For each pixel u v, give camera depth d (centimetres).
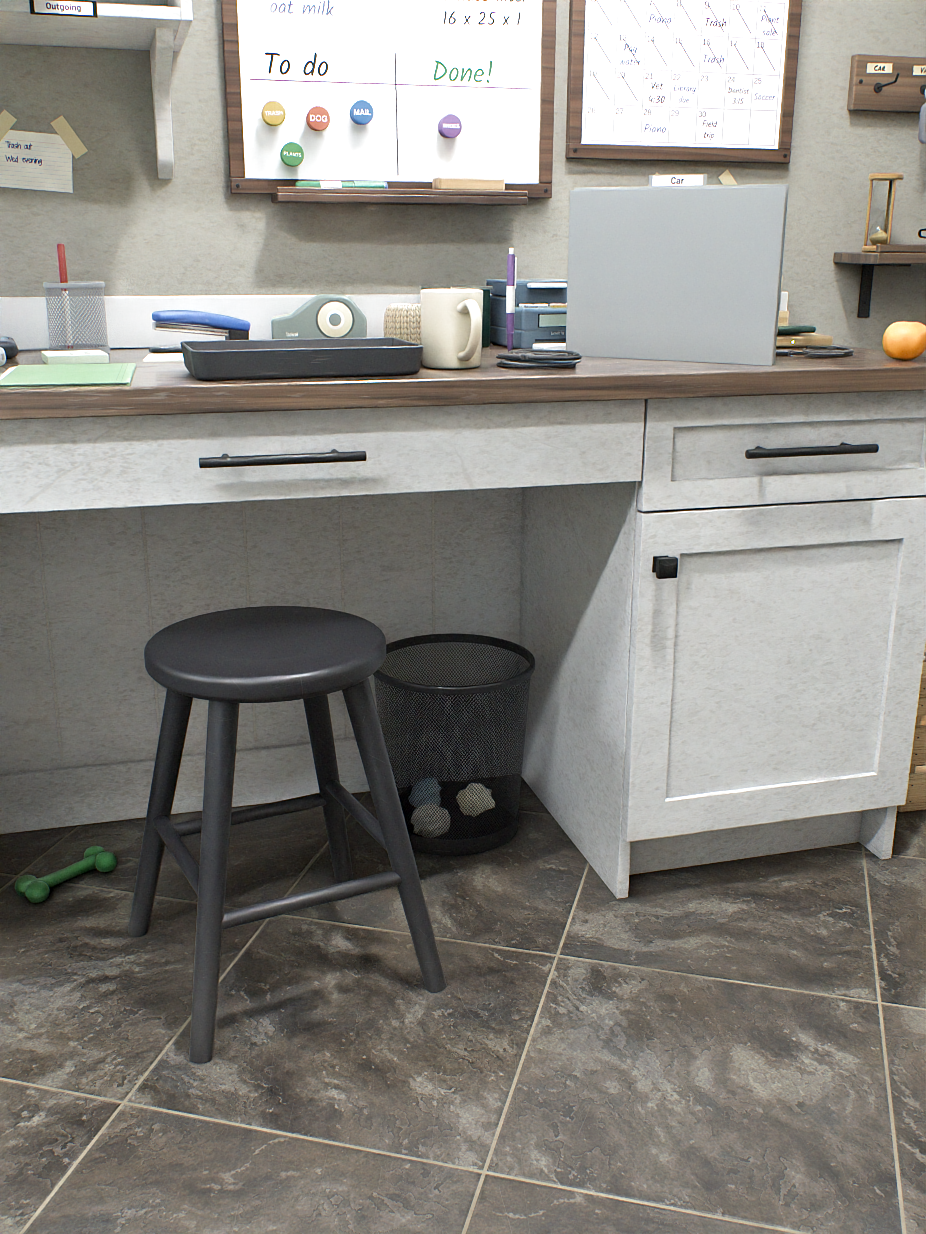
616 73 189.5
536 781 209.7
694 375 151.8
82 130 172.4
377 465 146.9
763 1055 143.4
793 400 159.7
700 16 190.6
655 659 165.2
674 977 158.6
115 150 174.3
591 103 189.8
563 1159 127.0
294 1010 151.4
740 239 157.7
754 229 156.5
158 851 162.4
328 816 174.1
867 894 179.0
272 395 138.3
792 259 207.8
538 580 200.4
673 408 155.4
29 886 174.4
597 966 160.9
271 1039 145.9
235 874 183.8
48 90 169.8
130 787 199.4
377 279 189.6
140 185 176.5
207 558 193.5
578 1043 145.4
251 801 206.0
